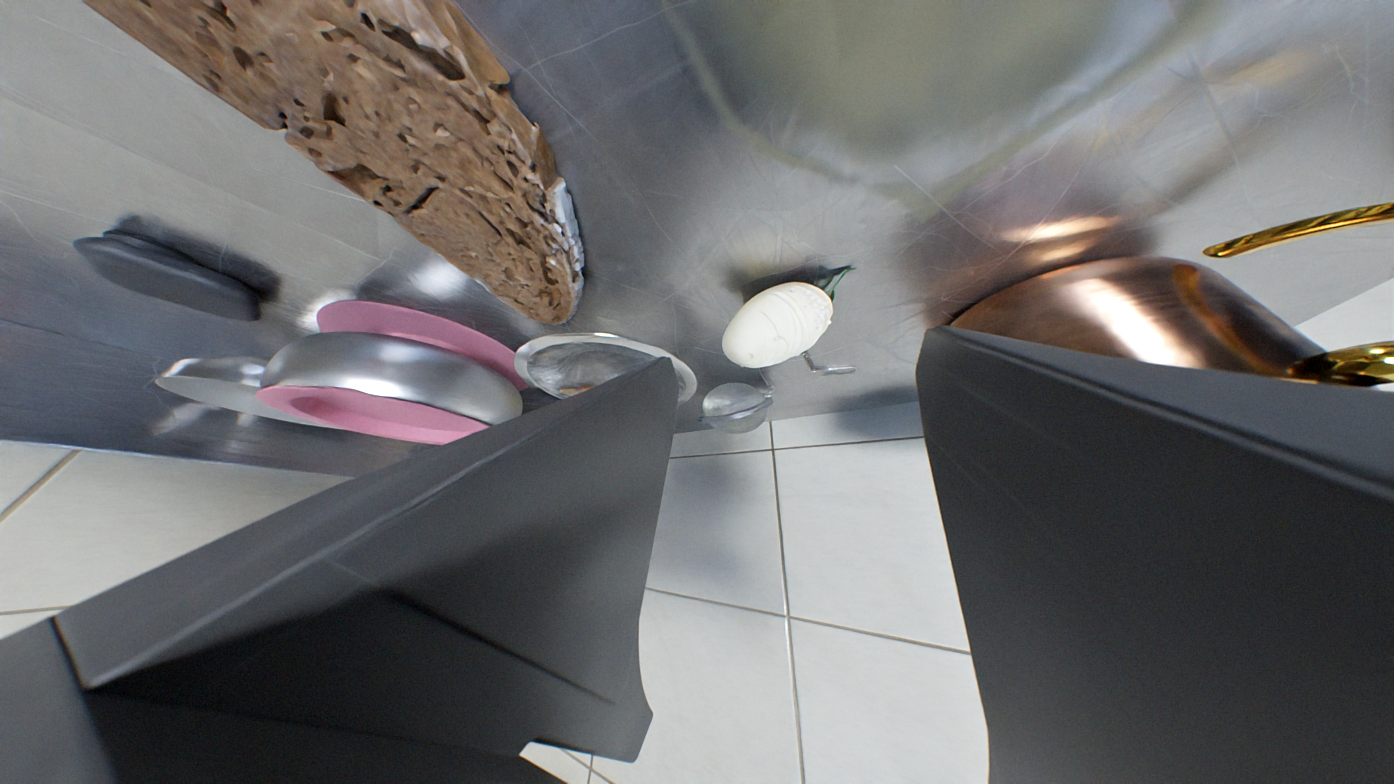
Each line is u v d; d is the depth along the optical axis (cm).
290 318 18.1
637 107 8.1
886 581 23.6
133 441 22.3
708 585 30.6
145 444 22.7
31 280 15.8
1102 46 6.7
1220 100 7.5
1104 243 11.2
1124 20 6.4
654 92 7.8
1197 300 9.4
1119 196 9.7
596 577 5.1
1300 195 9.4
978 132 8.3
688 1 6.4
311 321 18.3
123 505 23.0
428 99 7.4
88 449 21.0
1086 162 8.8
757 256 12.4
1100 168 9.0
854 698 21.7
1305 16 6.2
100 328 20.1
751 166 9.3
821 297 12.4
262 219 11.8
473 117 7.7
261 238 12.7
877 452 28.0
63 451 21.6
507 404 20.0
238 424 26.3
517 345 19.9
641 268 13.3
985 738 18.1
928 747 19.0
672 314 16.2
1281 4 6.1
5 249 13.9
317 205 11.2
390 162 8.7
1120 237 11.0
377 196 9.7
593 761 28.9
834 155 8.9
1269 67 6.9
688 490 36.9
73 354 21.2
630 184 10.0
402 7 5.9
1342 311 18.2
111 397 22.0
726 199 10.3
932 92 7.5
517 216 10.3
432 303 16.2
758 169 9.4
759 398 21.6
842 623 23.9
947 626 20.9
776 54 7.0
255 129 9.0
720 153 9.0
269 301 16.6
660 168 9.5
